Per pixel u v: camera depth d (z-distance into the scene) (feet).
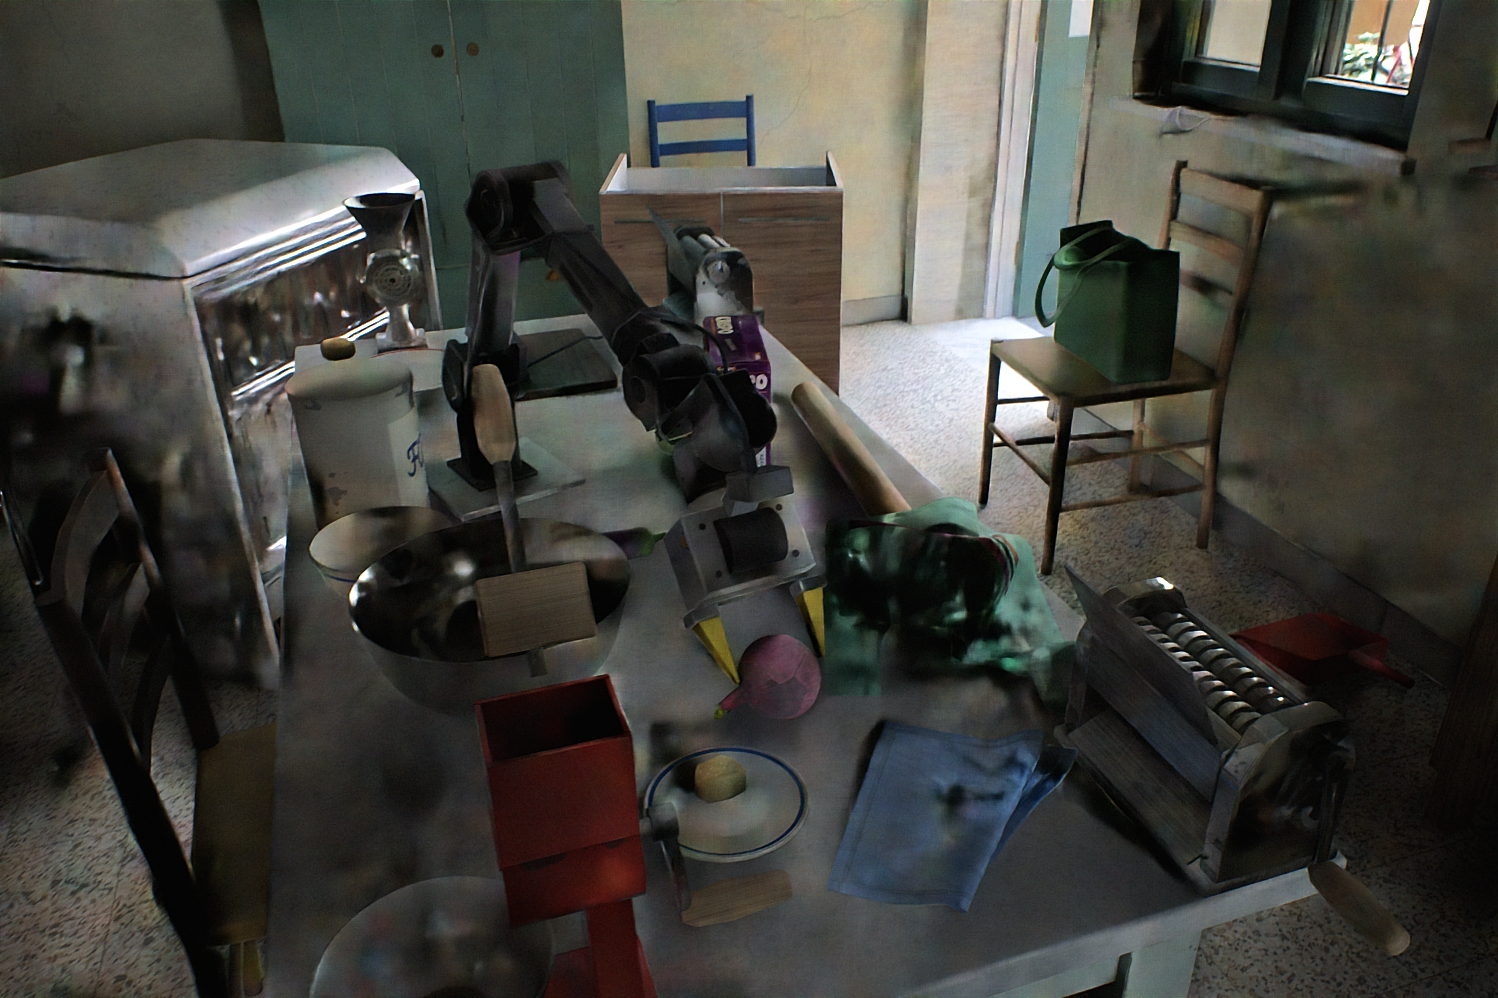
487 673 2.935
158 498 7.151
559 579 2.044
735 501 3.147
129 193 6.987
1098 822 2.894
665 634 3.679
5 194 7.015
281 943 2.588
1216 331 9.209
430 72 10.328
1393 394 7.673
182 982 5.644
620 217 9.214
